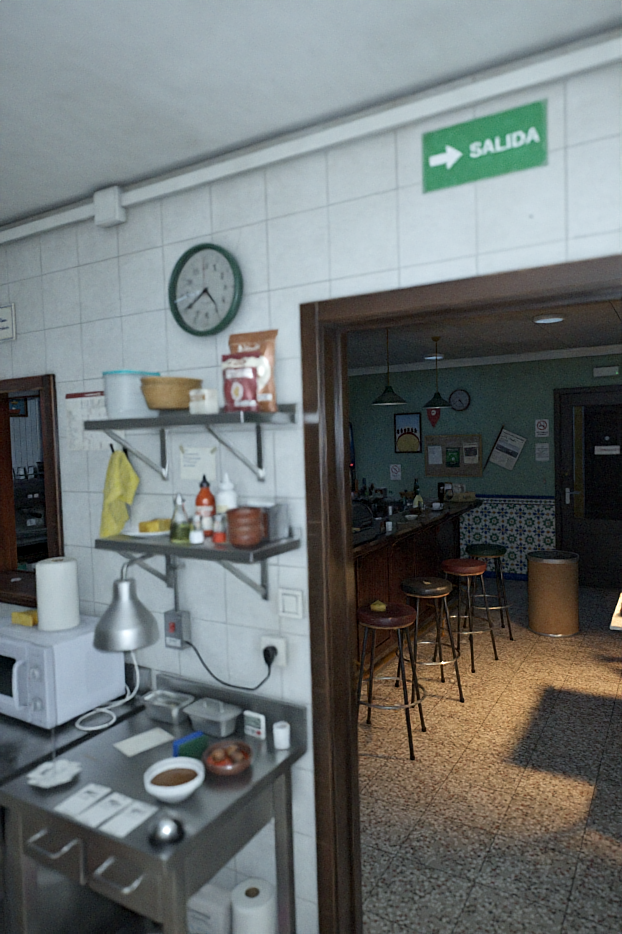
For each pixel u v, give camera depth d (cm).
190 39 133.8
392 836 270.3
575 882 239.7
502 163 147.5
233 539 164.4
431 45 138.4
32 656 193.7
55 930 182.5
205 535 188.5
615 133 135.5
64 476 233.4
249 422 159.5
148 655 216.3
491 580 725.2
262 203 182.4
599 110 136.8
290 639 185.9
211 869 153.0
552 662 465.6
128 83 149.6
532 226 145.1
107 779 165.5
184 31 131.1
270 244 181.8
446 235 155.4
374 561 449.6
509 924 220.3
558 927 218.3
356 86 153.8
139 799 155.8
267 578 188.2
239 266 187.8
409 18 129.2
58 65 141.6
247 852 198.8
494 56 143.2
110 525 207.9
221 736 185.7
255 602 191.7
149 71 145.0
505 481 722.8
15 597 236.2
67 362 229.1
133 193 204.4
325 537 177.7
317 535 177.4
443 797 298.0
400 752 341.2
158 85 150.8
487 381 726.9
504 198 147.9
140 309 209.2
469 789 304.0
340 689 183.3
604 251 137.8
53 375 232.1
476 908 228.1
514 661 469.9
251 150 183.3
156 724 196.6
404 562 498.6
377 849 262.1
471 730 363.8
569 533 690.5
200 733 176.6
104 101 157.2
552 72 138.8
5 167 192.9
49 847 157.2
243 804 156.9
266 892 181.0
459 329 526.4
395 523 476.2
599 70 136.4
